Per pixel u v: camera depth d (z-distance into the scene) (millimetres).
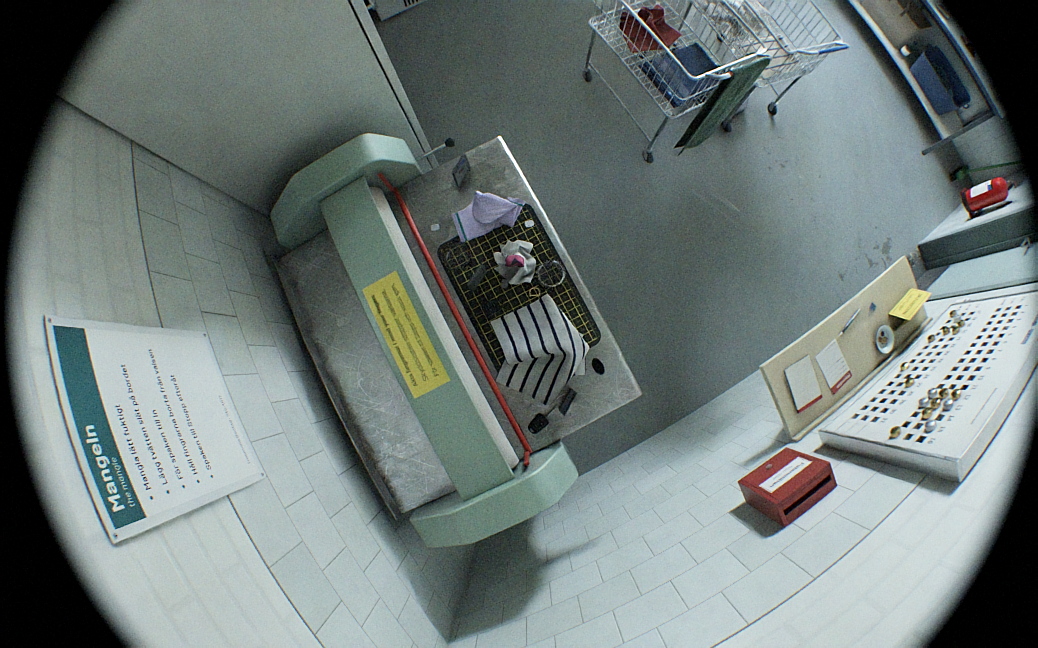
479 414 1103
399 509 1254
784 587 671
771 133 2284
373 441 1271
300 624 622
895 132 2300
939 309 1262
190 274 841
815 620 536
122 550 360
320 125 1143
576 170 2260
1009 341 666
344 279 1309
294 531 786
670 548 1079
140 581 359
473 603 1278
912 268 2220
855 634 441
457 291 1300
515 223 1315
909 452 697
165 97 679
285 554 713
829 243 2231
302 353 1272
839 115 2302
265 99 910
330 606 735
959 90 1922
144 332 610
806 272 2218
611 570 1124
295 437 1000
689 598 820
